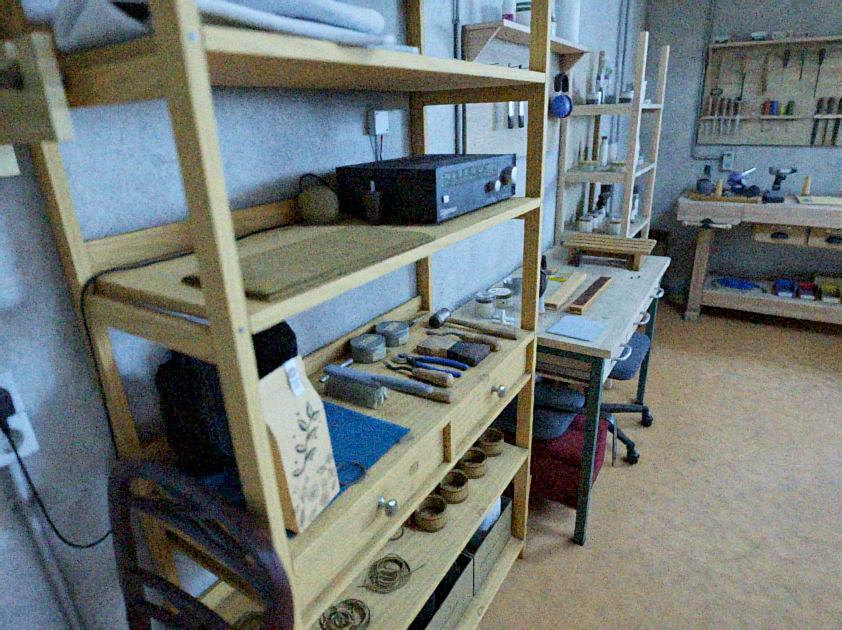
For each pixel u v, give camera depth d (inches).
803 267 147.87
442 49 60.72
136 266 31.85
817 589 63.37
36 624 31.88
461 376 48.37
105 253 31.47
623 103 95.93
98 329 30.78
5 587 30.02
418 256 34.32
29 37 20.22
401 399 44.80
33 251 28.67
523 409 62.08
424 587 45.28
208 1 21.61
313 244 33.82
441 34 60.01
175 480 28.48
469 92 52.83
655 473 85.91
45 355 30.08
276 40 21.73
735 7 136.79
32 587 31.36
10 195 27.27
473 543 67.72
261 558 24.50
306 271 28.12
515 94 50.38
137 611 33.36
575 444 72.98
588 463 67.10
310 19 27.19
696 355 126.45
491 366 50.07
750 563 67.76
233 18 21.99
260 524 26.91
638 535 73.40
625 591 64.77
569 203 112.81
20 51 20.96
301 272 27.96
